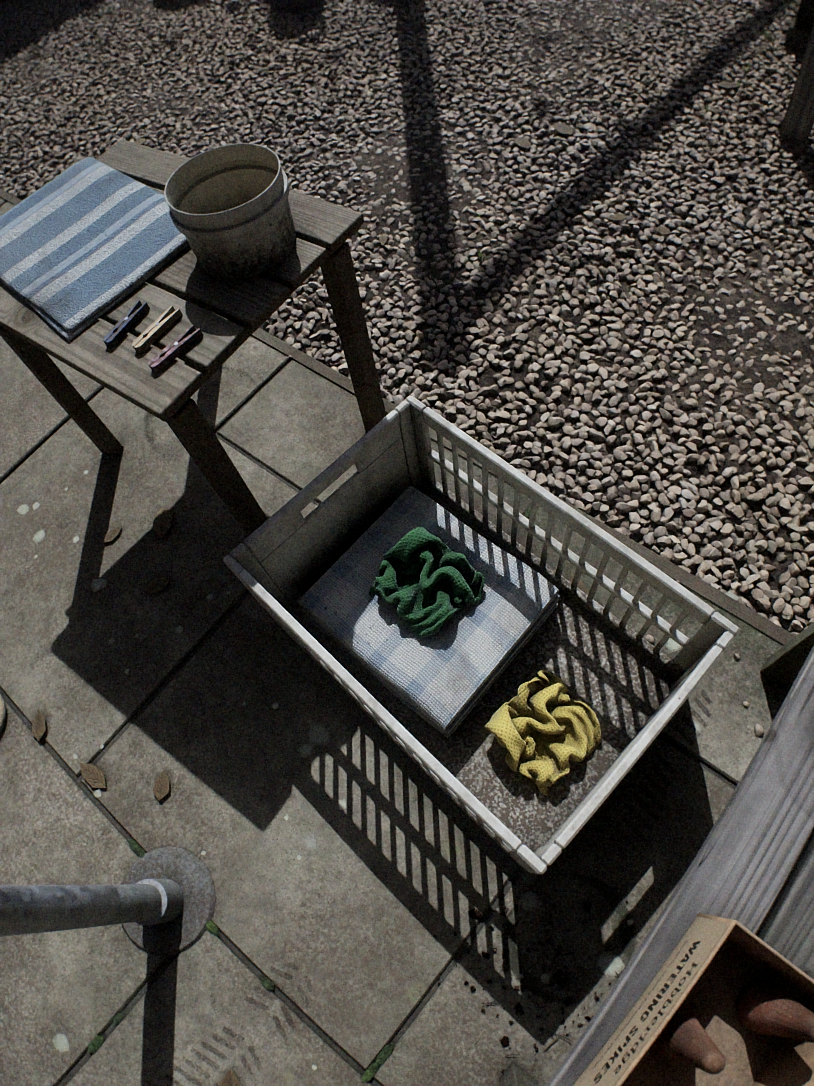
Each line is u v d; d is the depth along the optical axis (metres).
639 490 1.118
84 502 1.223
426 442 1.005
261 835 0.917
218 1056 0.786
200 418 0.789
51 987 0.842
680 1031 0.475
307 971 0.828
